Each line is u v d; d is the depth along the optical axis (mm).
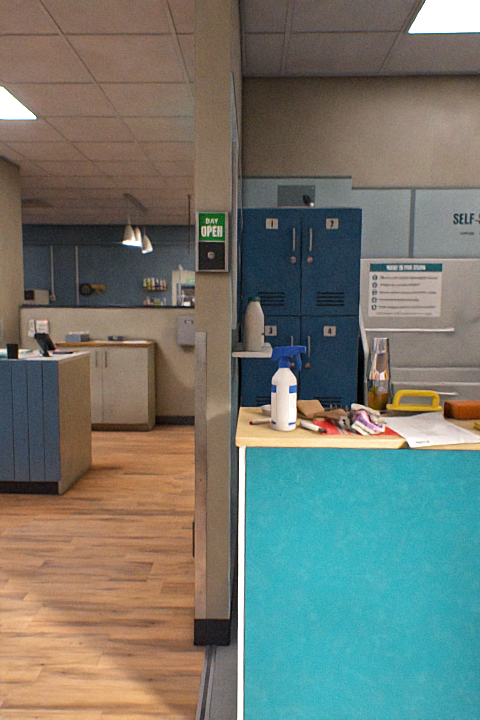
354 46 3000
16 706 1658
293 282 2731
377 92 3363
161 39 2934
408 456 1356
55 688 1735
